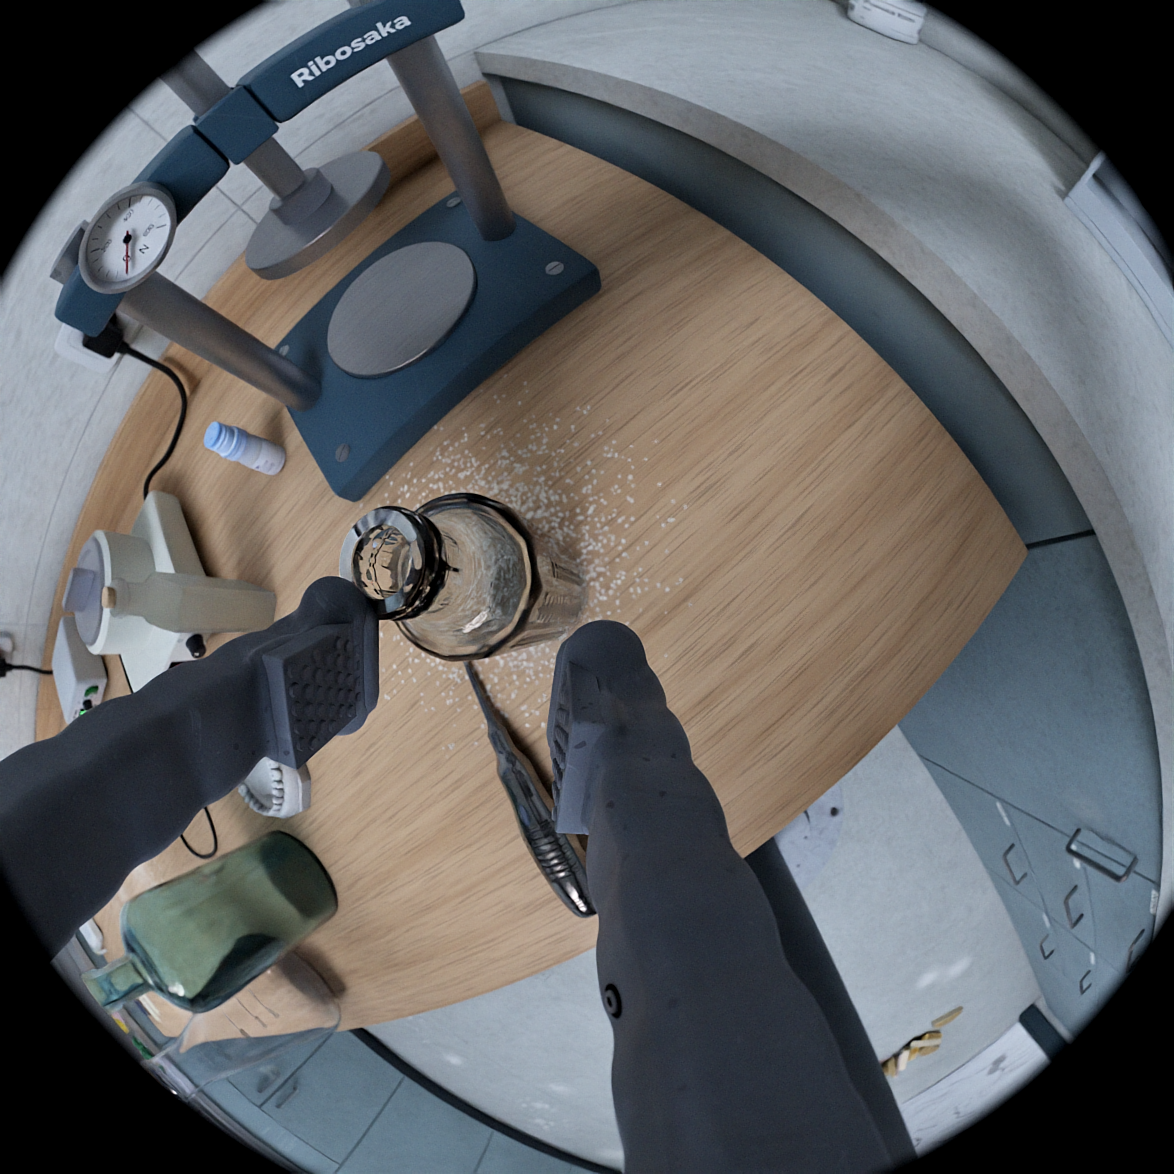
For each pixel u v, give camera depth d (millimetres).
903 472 239
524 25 200
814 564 244
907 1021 803
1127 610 144
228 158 81
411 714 268
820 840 906
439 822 261
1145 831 144
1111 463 126
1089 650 209
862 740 232
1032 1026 514
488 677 263
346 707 97
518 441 271
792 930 468
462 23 171
